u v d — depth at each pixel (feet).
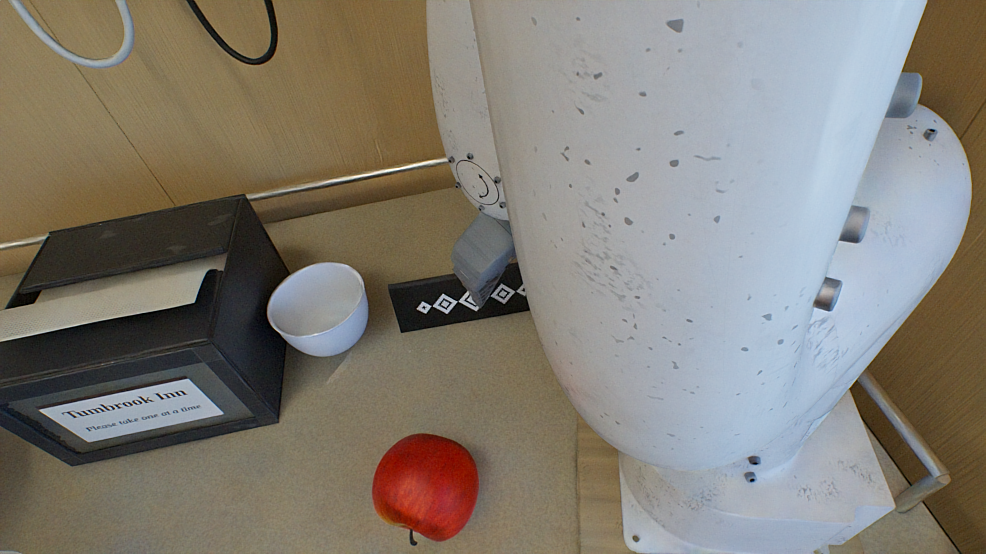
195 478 1.386
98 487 1.396
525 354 1.547
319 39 1.633
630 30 0.214
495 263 1.175
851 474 0.958
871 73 0.199
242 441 1.447
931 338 1.262
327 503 1.307
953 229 0.530
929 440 1.328
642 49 0.216
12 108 1.610
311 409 1.494
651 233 0.277
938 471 1.033
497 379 1.500
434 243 1.910
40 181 1.800
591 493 1.221
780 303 0.285
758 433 0.404
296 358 1.621
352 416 1.466
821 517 0.915
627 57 0.222
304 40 1.627
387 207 2.078
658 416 0.397
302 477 1.360
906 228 0.489
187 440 1.452
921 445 1.069
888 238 0.478
